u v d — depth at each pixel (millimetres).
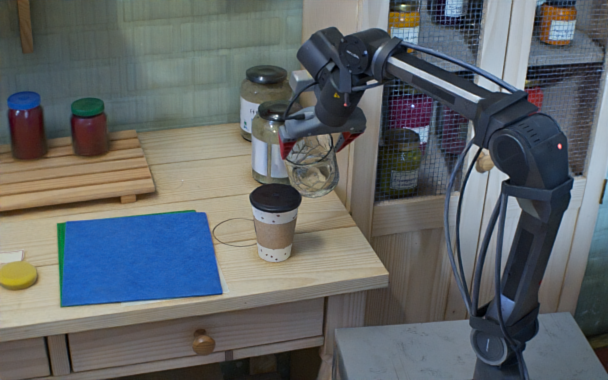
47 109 1778
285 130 1348
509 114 1074
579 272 1977
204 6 1774
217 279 1395
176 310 1349
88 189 1583
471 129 1700
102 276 1389
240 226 1547
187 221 1544
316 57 1273
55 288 1363
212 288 1374
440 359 1350
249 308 1425
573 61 1726
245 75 1877
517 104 1099
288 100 1801
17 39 1689
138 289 1363
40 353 1348
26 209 1568
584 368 1336
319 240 1517
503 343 1169
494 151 1075
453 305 1905
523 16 1607
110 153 1709
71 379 1390
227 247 1487
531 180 1053
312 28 1786
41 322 1288
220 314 1414
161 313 1343
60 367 1372
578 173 1845
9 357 1335
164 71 1816
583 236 1926
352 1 1544
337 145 1440
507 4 1584
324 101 1293
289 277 1418
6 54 1697
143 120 1856
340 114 1297
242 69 1868
